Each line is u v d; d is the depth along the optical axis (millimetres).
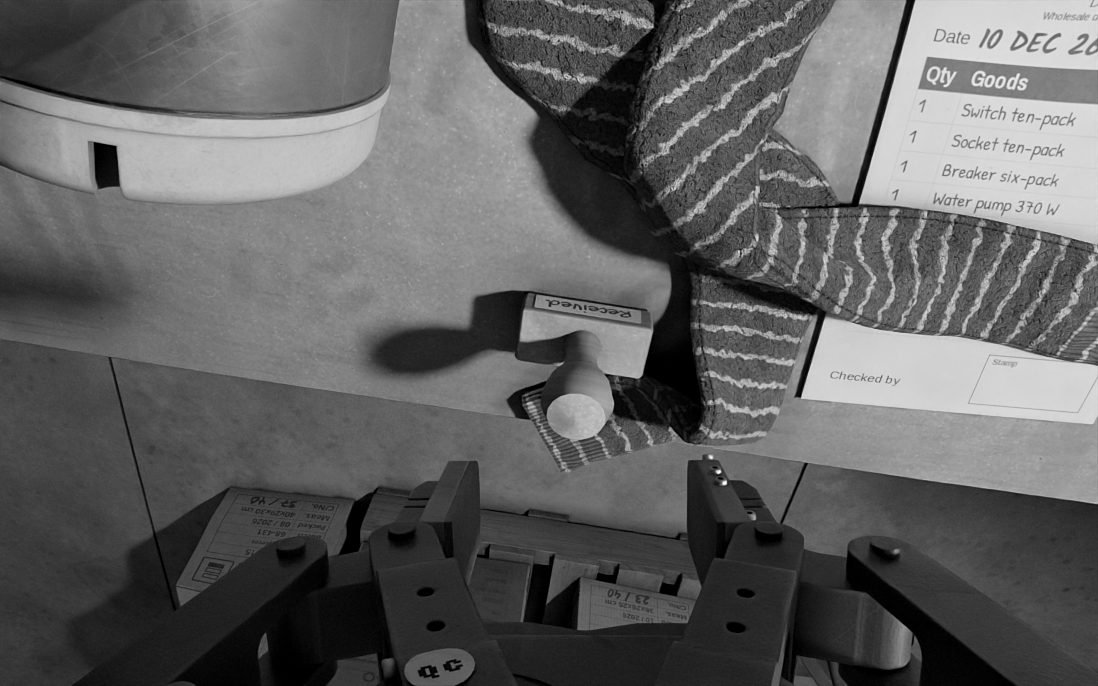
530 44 286
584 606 1495
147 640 102
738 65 281
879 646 122
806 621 126
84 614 2024
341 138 148
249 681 109
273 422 1569
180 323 383
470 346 375
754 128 288
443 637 94
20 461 1711
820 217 306
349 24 134
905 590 112
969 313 327
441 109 311
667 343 364
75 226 358
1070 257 307
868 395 367
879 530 1583
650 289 348
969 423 373
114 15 111
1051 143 294
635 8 276
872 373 360
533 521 1616
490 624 109
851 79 291
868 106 295
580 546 1573
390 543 131
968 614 105
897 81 287
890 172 306
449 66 302
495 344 373
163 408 1576
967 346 347
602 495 1600
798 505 1564
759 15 274
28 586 1976
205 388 1535
